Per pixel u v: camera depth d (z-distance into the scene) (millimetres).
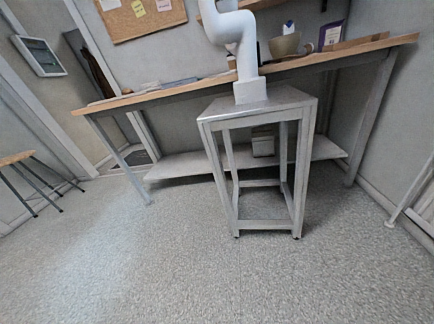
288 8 947
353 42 651
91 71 2086
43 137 1630
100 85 2173
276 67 657
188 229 1010
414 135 665
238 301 649
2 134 1400
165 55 1133
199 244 905
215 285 715
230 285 703
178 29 1043
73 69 2085
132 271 848
